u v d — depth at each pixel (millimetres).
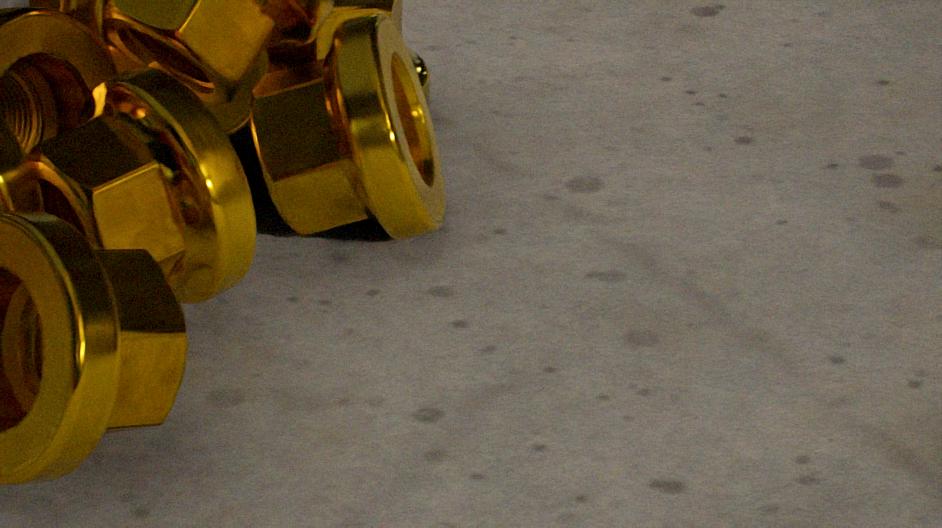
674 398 412
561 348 425
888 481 391
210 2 444
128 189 410
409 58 466
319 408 405
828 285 448
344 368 416
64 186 409
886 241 465
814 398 413
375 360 419
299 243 456
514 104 514
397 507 380
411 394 410
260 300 436
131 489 382
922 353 428
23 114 464
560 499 384
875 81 531
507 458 393
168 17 443
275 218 464
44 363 367
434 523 376
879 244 463
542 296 441
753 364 422
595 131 503
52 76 457
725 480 390
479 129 502
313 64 456
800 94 523
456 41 542
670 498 385
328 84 442
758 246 461
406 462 391
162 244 414
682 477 390
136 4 445
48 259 366
